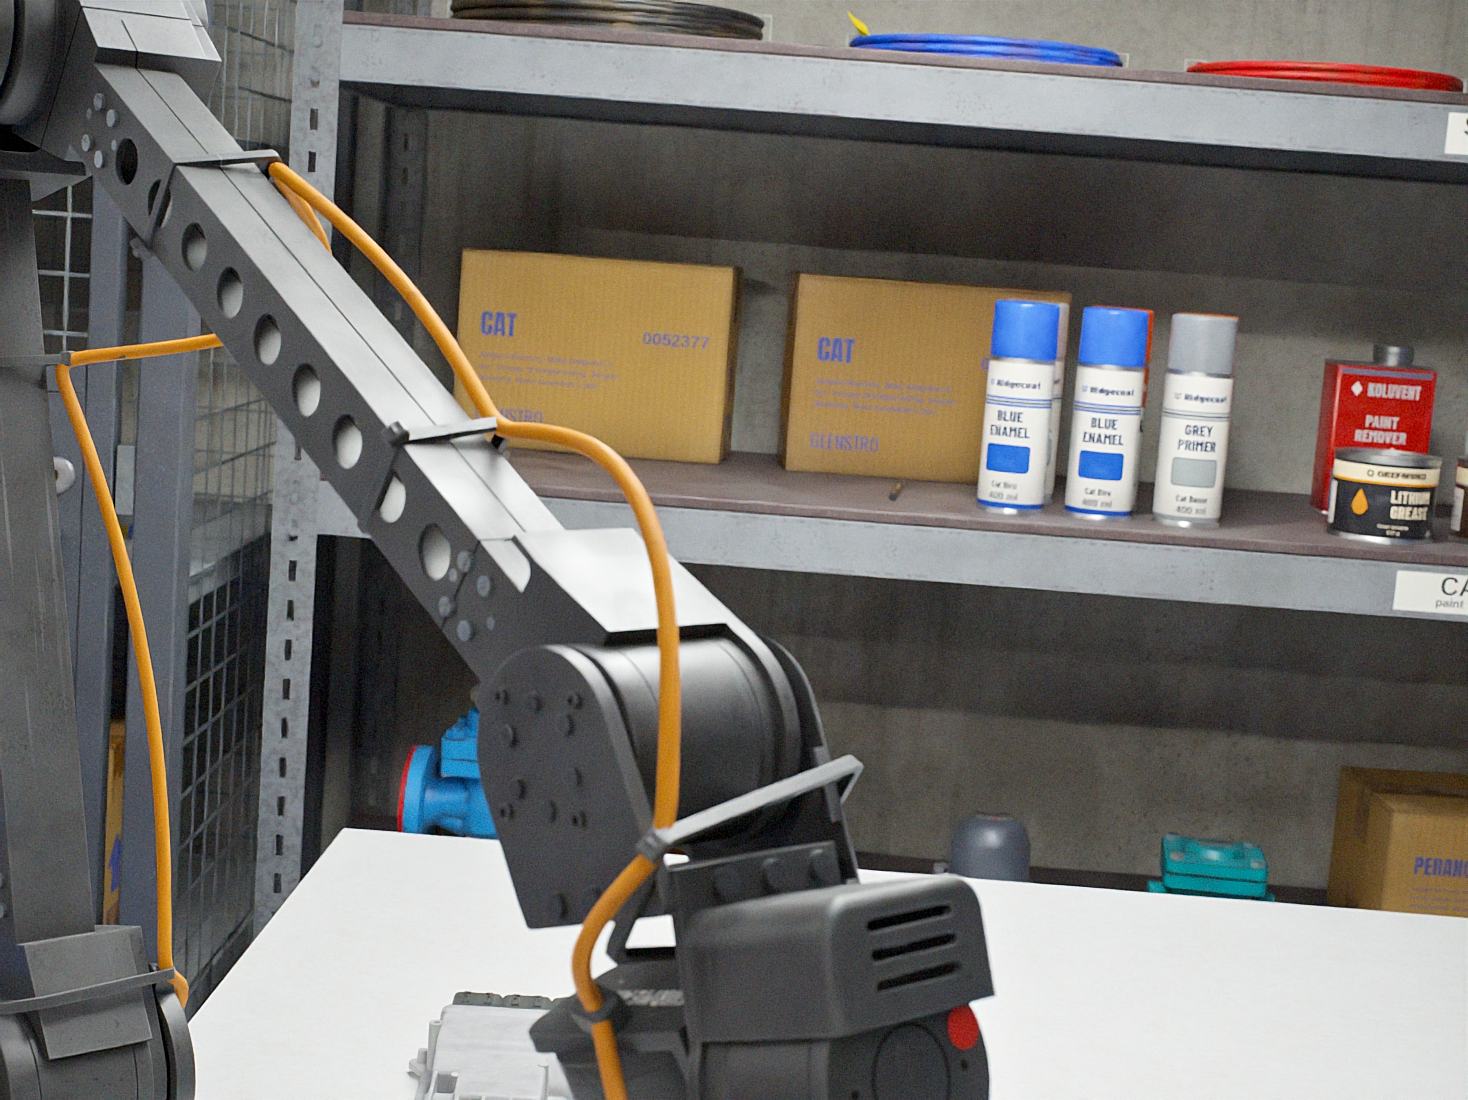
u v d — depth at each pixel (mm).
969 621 2652
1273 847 2679
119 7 802
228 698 2687
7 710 865
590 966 556
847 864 613
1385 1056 1572
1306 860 2680
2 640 867
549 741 588
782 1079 535
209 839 2710
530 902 597
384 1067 1416
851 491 2276
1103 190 2583
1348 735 2659
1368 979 1744
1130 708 2661
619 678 582
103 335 1921
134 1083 864
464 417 688
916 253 2598
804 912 532
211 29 1997
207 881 2576
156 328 1919
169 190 753
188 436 1950
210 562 2170
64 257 2623
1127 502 2188
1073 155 2556
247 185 757
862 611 2654
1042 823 2682
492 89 2085
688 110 2567
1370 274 2588
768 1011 537
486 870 1860
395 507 688
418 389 690
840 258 2601
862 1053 534
